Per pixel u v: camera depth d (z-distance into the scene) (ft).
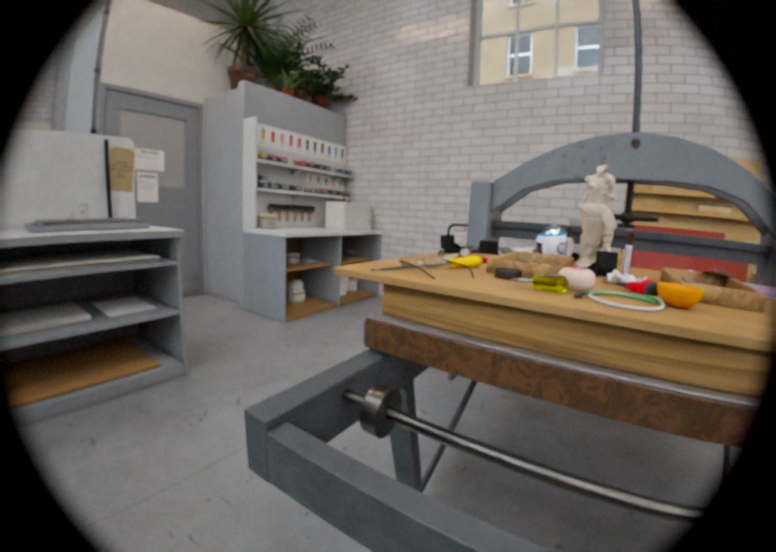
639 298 1.965
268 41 11.512
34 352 6.075
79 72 10.711
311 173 13.091
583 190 9.842
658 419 1.505
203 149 12.375
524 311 1.930
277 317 10.539
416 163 12.788
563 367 1.748
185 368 6.753
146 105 10.444
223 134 11.646
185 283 12.559
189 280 12.677
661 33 8.014
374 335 2.413
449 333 2.161
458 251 3.890
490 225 4.918
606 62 8.990
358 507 1.309
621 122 9.030
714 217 7.989
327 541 3.405
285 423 1.684
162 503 3.622
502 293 1.984
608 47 8.888
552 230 3.533
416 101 12.486
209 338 8.838
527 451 5.029
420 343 2.210
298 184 12.639
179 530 3.299
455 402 6.414
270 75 12.094
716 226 7.984
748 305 1.794
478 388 6.989
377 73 13.254
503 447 5.126
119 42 9.286
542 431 5.544
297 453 1.480
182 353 6.712
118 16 9.006
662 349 1.561
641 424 1.550
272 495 3.981
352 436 5.268
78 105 10.747
